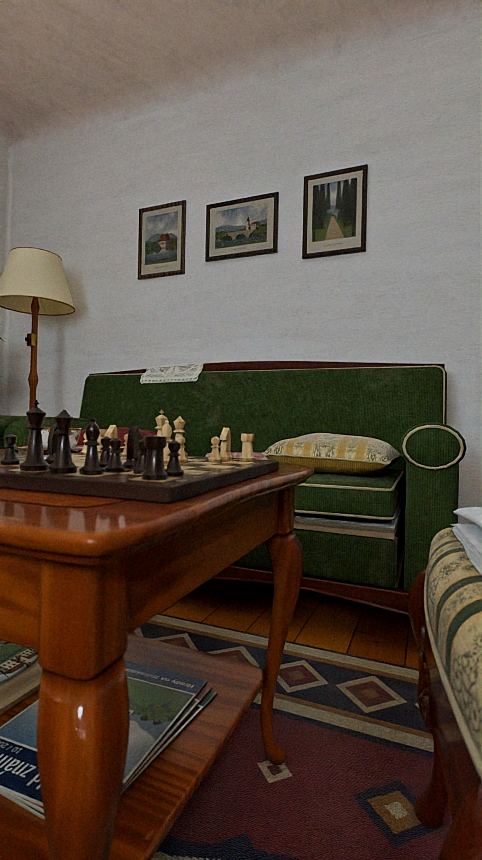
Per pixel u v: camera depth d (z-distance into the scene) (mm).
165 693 695
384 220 2071
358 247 2099
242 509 623
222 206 2376
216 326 2396
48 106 2673
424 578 668
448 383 1960
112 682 338
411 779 765
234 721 653
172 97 2507
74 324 2772
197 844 638
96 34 2169
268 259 2287
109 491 430
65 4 2016
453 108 1967
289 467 798
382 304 2071
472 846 245
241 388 2121
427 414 1800
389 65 2072
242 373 2153
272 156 2285
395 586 1254
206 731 628
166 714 644
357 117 2125
